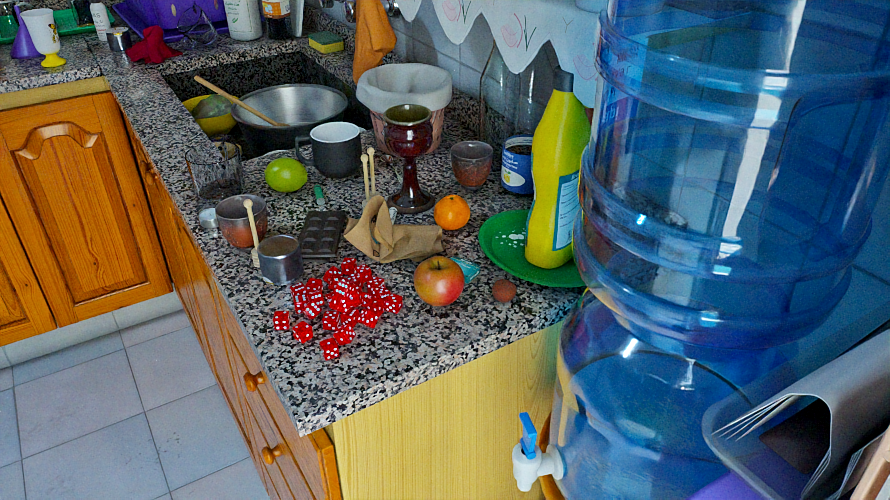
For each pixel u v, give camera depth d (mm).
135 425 1904
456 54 1404
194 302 1702
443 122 1430
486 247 1010
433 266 889
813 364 878
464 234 1065
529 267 984
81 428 1896
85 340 2199
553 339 969
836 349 842
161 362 2116
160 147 1339
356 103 1690
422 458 938
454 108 1433
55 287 1999
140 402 1976
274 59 1911
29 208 1856
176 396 1995
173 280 2130
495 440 1016
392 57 1614
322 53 1820
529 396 1008
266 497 1705
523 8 881
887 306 769
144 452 1825
